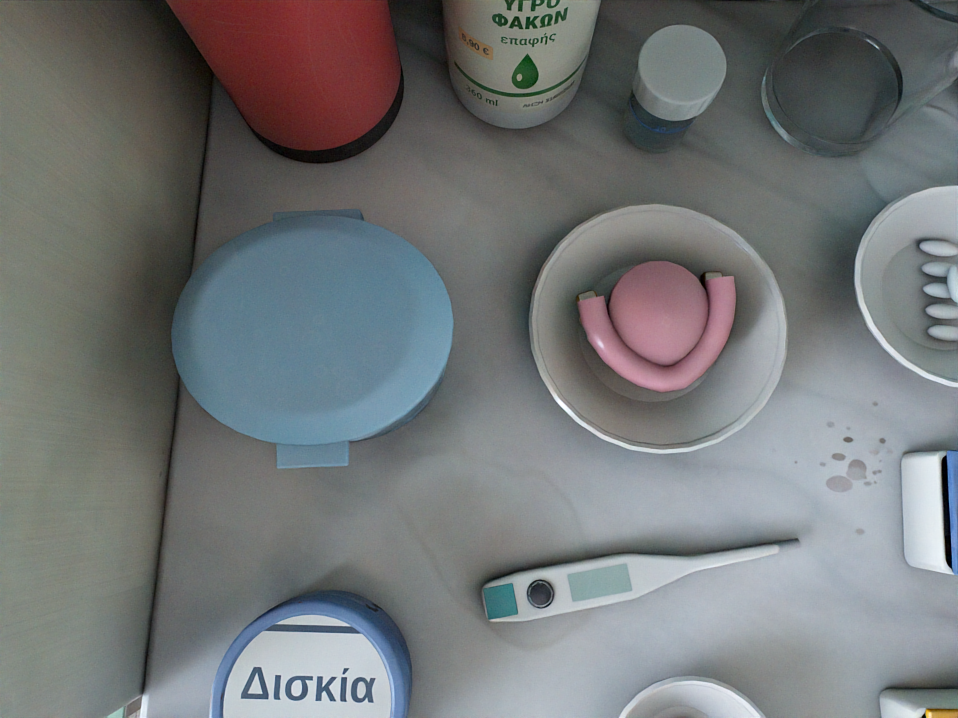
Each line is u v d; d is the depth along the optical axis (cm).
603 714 26.3
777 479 27.9
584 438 28.3
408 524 27.7
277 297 22.2
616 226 28.4
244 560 27.5
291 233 22.8
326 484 28.1
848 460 28.0
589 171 30.5
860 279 27.4
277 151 30.1
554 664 26.7
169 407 28.5
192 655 26.9
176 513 27.9
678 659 26.7
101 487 23.7
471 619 27.0
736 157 30.6
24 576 19.9
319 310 22.1
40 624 20.7
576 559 27.4
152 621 27.3
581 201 30.3
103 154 23.3
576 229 27.9
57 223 20.9
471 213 30.2
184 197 29.4
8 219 18.9
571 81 28.5
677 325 26.3
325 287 22.3
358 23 23.6
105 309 23.6
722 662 26.6
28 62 19.5
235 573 27.4
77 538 22.4
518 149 30.8
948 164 30.4
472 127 31.0
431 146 30.8
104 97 23.3
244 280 22.4
